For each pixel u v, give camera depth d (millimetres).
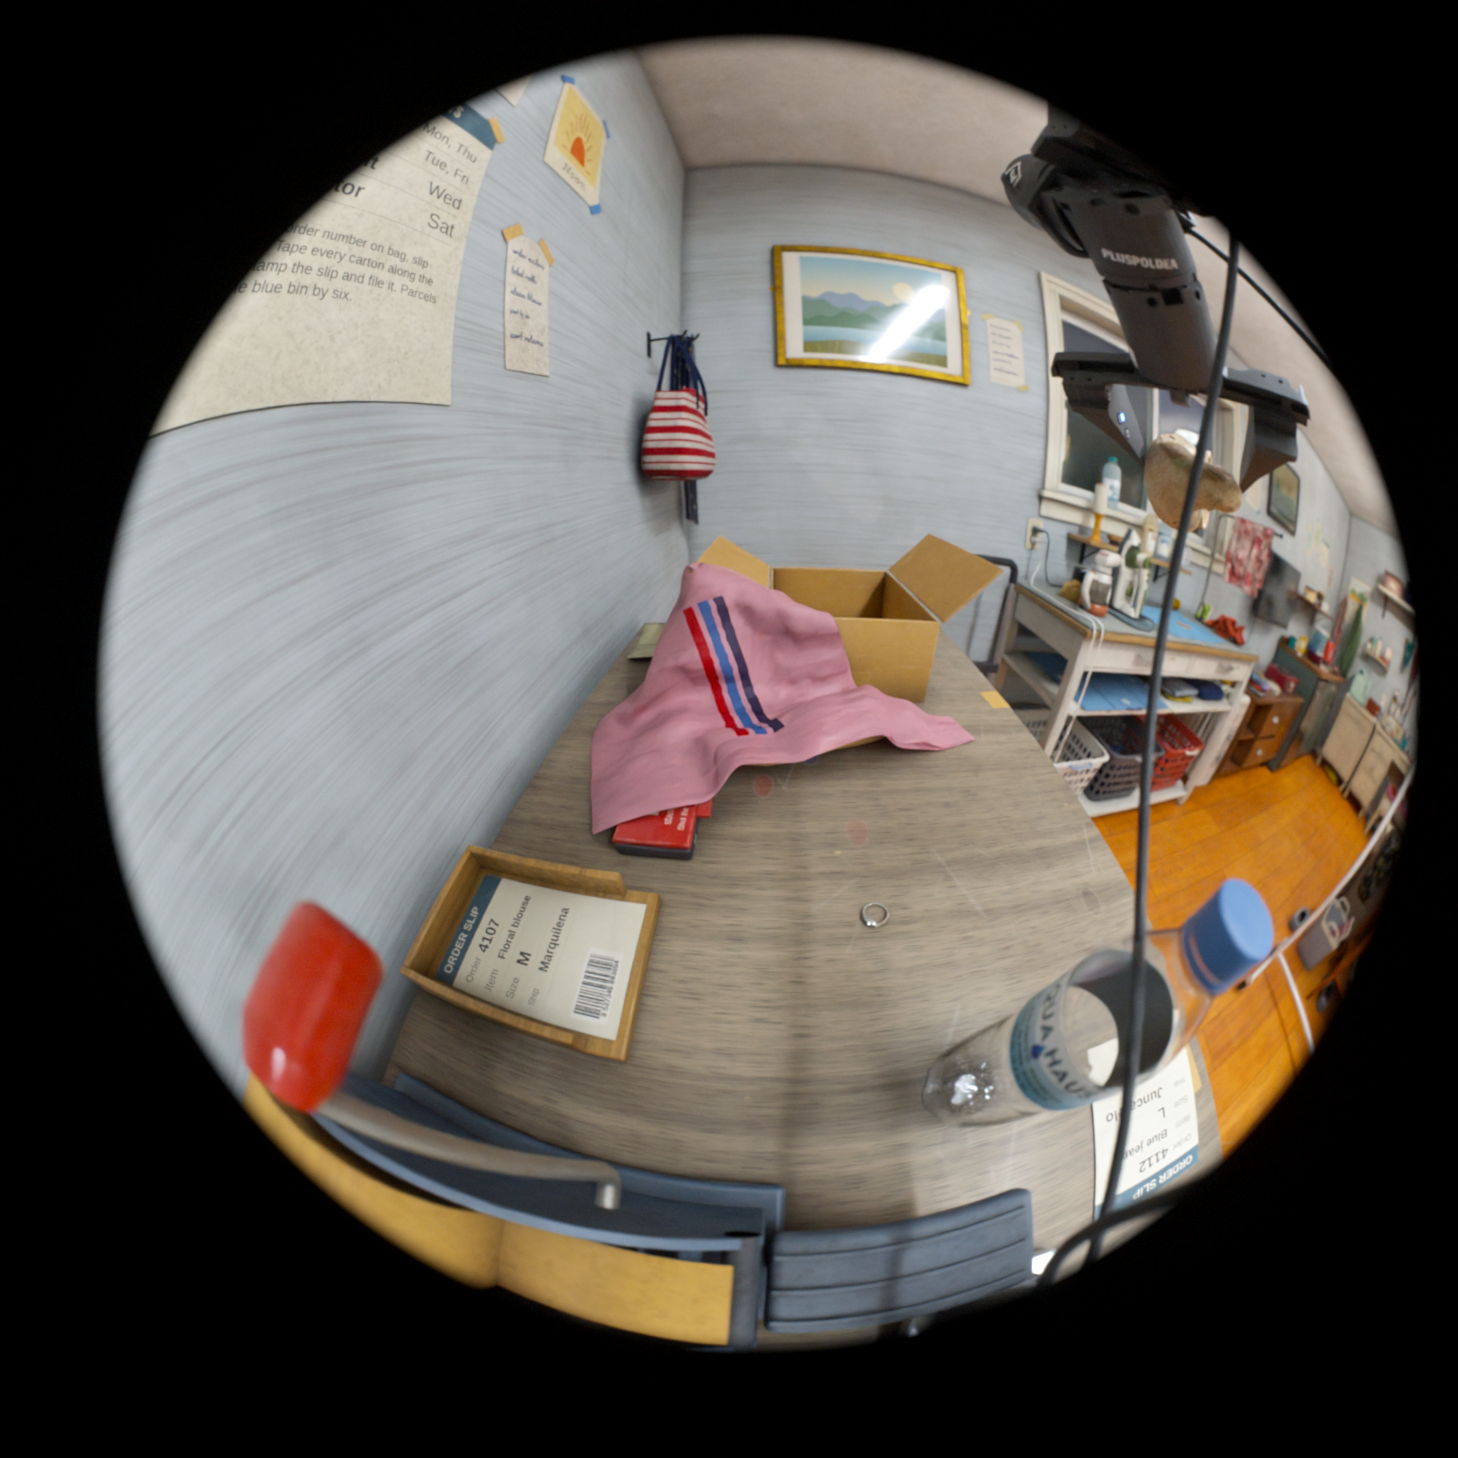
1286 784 1032
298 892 109
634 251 454
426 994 170
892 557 1251
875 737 420
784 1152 119
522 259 211
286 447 86
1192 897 815
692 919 264
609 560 642
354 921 149
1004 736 443
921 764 409
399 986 168
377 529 186
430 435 212
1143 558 817
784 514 1200
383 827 199
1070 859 276
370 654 196
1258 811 991
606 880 256
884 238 658
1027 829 315
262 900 79
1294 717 968
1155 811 1249
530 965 205
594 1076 154
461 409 238
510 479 341
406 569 224
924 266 696
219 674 72
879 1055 170
